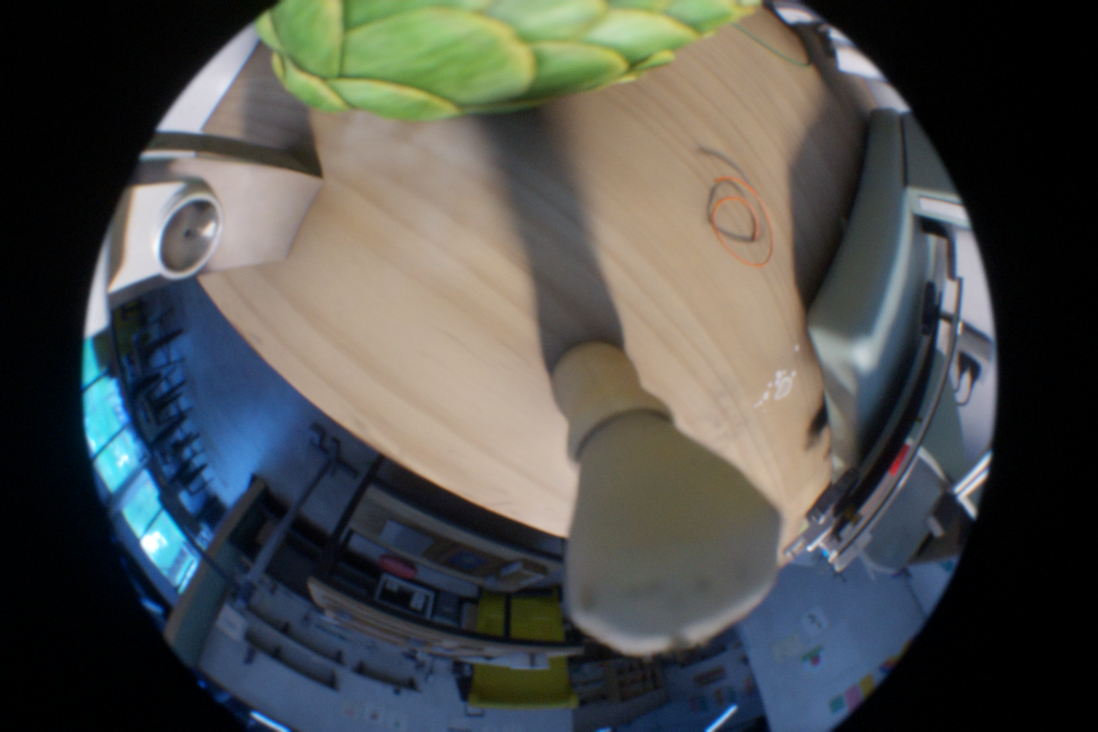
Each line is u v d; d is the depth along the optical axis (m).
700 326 0.102
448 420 0.117
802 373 0.116
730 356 0.109
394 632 0.574
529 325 0.100
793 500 0.192
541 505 0.145
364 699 0.705
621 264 0.091
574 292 0.095
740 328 0.103
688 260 0.090
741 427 0.129
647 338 0.104
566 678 1.123
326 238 0.078
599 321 0.101
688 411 0.121
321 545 1.899
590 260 0.090
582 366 0.086
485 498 0.141
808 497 0.201
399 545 1.238
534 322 0.100
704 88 0.051
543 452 0.127
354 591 0.561
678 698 2.167
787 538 0.263
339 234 0.078
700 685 2.143
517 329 0.101
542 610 1.754
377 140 0.062
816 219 0.073
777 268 0.089
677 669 2.923
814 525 0.115
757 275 0.091
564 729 1.173
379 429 0.119
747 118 0.054
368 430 0.119
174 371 0.872
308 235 0.075
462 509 1.458
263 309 0.086
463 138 0.067
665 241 0.087
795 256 0.085
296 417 1.150
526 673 1.161
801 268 0.087
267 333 0.092
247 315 0.085
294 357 0.099
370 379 0.107
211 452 1.369
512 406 0.115
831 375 0.087
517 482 0.136
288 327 0.092
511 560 1.308
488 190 0.078
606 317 0.100
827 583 0.738
